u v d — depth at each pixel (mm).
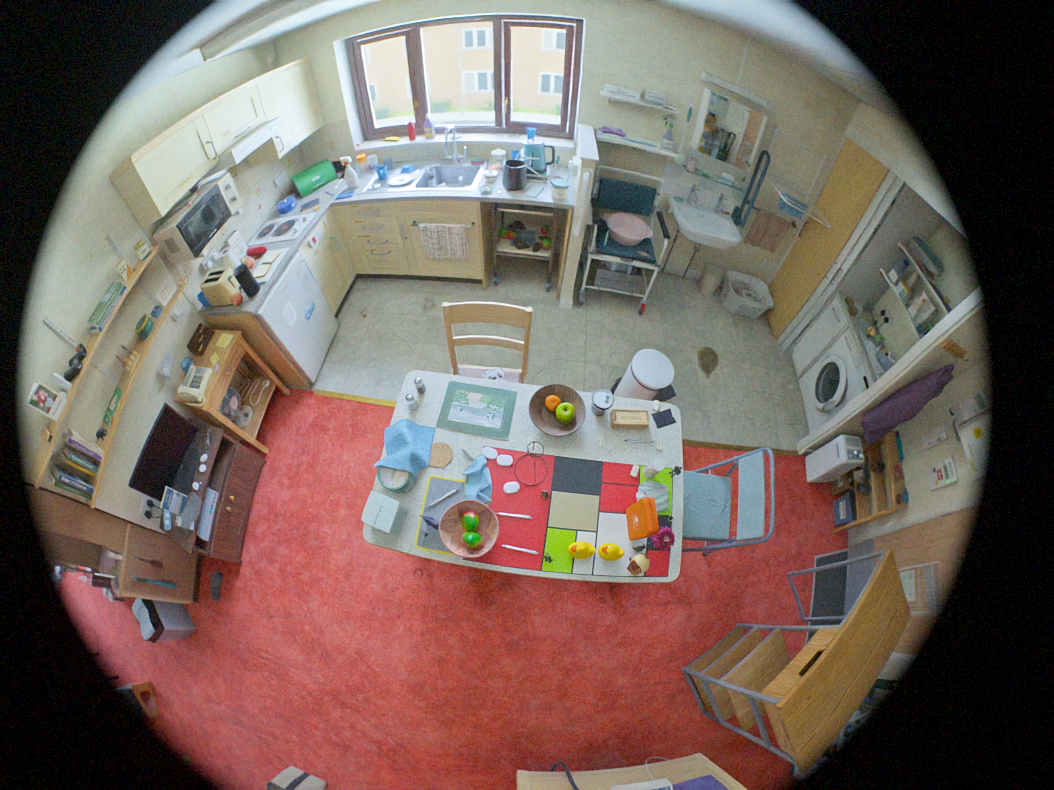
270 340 1809
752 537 1143
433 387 1469
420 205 2056
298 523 1866
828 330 1857
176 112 747
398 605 1670
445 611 1665
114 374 935
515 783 1054
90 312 700
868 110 692
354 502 1950
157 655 1106
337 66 1424
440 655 1535
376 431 2170
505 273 2816
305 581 1693
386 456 1326
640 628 1583
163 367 1326
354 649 1514
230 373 1644
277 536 1813
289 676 1347
